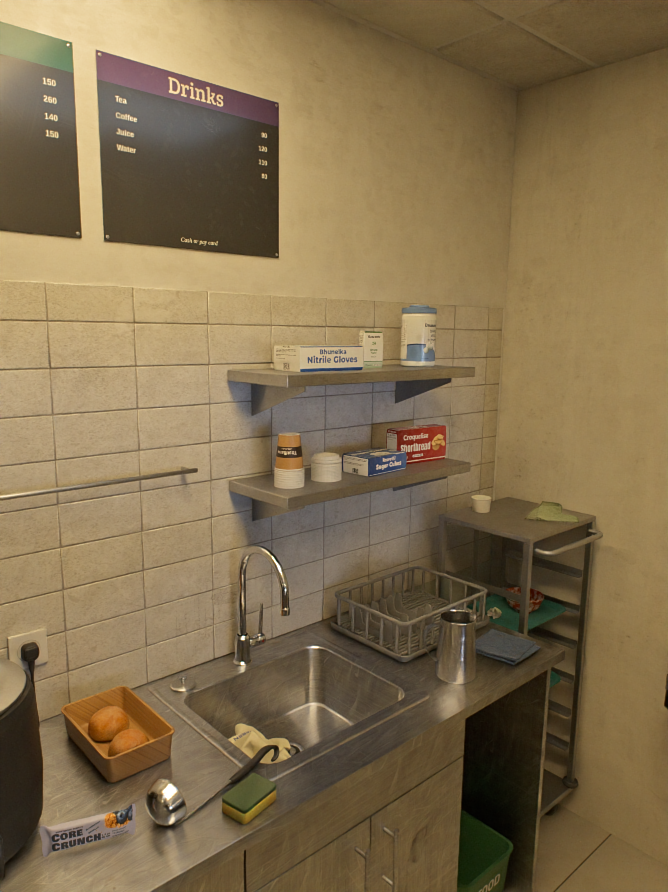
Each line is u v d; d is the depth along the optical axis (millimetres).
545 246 2457
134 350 1620
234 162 1731
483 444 2626
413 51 2102
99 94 1485
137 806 1312
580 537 2476
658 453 2235
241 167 1747
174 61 1593
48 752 1476
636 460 2292
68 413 1536
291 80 1818
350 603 2035
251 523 1925
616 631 2411
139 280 1609
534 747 2079
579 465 2449
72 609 1604
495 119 2414
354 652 1955
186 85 1617
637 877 2309
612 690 2446
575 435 2448
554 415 2502
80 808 1305
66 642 1607
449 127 2259
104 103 1495
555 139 2386
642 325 2230
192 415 1749
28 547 1515
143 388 1648
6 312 1419
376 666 1866
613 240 2271
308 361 1720
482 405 2587
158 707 1657
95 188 1511
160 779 1269
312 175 1908
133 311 1606
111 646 1685
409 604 2250
